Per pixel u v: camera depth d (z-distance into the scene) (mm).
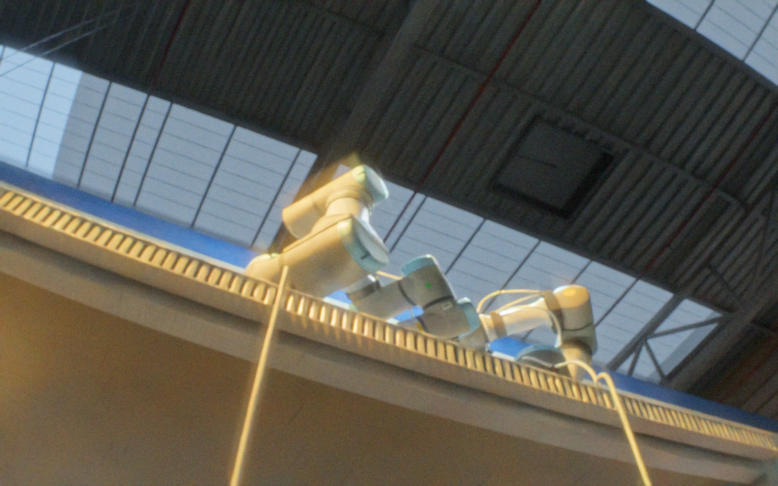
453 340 1098
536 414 764
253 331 682
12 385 785
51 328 721
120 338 727
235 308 671
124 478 900
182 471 880
